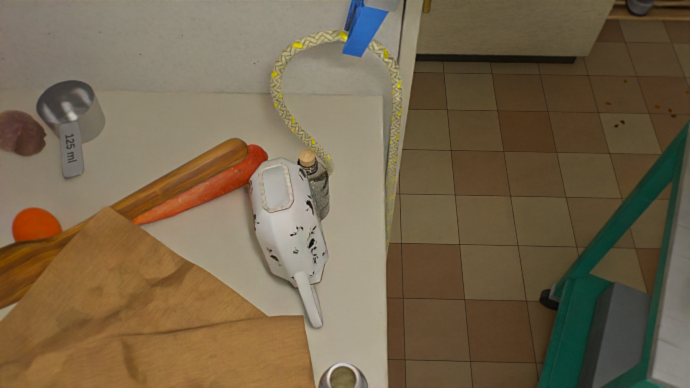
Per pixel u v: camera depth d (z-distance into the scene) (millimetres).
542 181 1715
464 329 1473
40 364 493
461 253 1588
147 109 696
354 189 635
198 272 571
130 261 581
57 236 555
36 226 564
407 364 1426
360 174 645
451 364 1426
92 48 655
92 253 567
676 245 748
